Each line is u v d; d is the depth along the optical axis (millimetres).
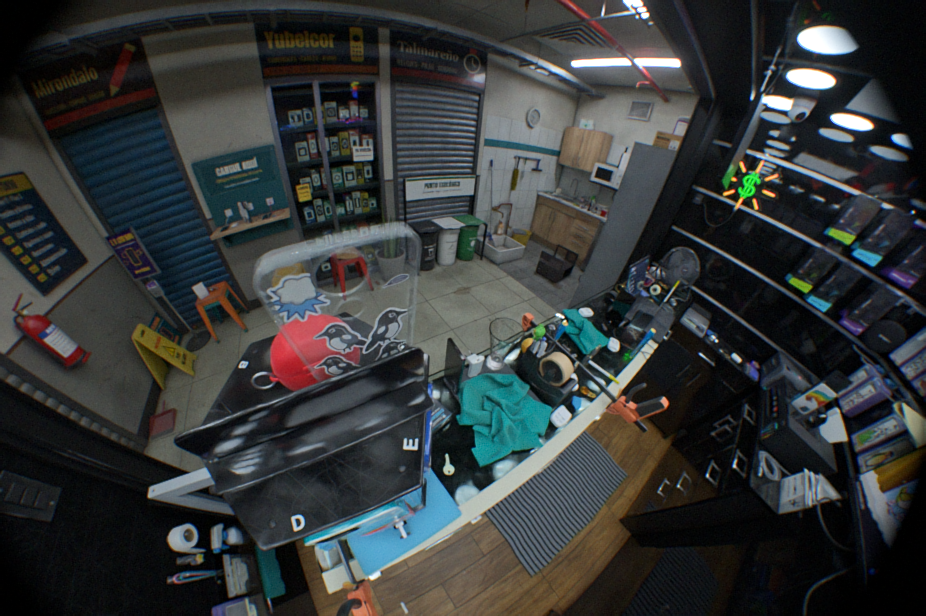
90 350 832
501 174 2859
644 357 726
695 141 716
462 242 3007
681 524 666
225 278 1941
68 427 212
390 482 146
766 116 474
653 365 1363
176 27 541
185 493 388
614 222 1609
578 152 2711
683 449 1053
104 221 980
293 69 1175
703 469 735
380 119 1783
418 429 178
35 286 504
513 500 1163
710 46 309
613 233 1653
